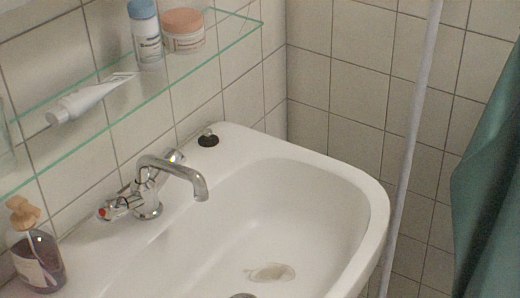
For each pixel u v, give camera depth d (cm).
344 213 123.2
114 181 111.3
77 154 101.2
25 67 87.1
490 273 147.1
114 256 101.5
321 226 126.4
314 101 155.2
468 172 134.3
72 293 95.3
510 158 136.8
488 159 131.8
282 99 157.5
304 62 150.0
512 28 121.5
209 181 117.0
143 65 97.8
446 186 150.2
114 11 98.3
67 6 90.0
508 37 122.9
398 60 137.5
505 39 123.4
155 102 114.2
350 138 156.3
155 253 106.8
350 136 155.9
